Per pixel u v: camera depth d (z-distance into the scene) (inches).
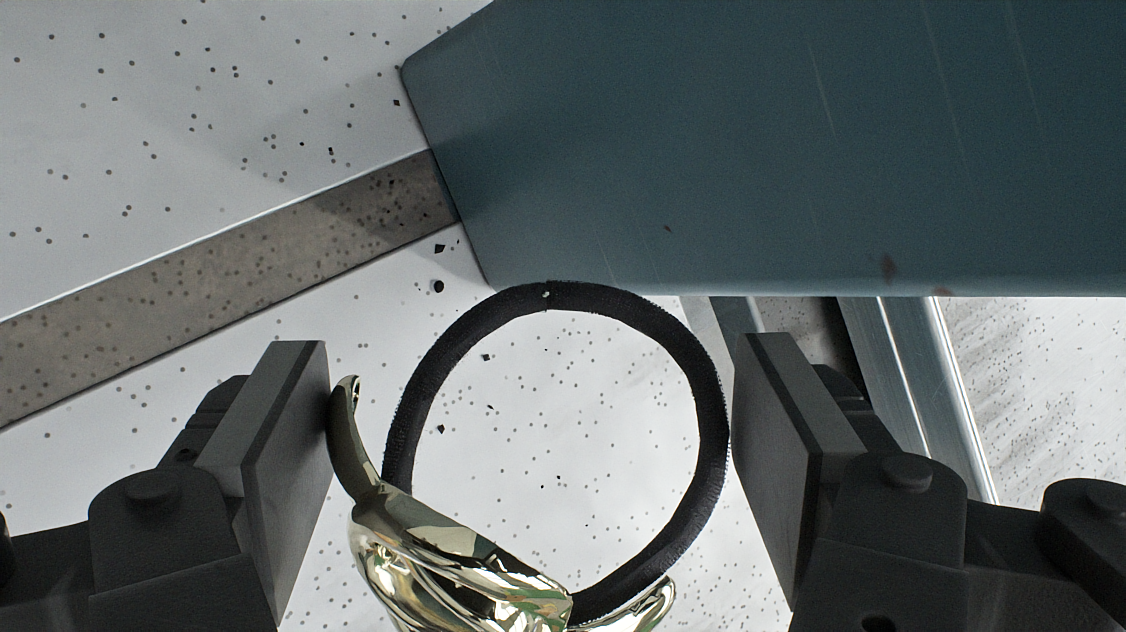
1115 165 4.59
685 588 13.61
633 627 5.34
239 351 10.48
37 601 3.39
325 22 10.84
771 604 14.42
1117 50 4.34
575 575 12.69
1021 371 17.29
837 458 4.06
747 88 6.44
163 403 10.11
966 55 4.98
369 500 4.71
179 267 10.20
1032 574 3.52
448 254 11.66
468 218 11.33
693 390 5.62
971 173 5.28
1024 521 3.84
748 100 6.48
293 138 10.70
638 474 13.15
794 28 5.86
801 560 4.27
